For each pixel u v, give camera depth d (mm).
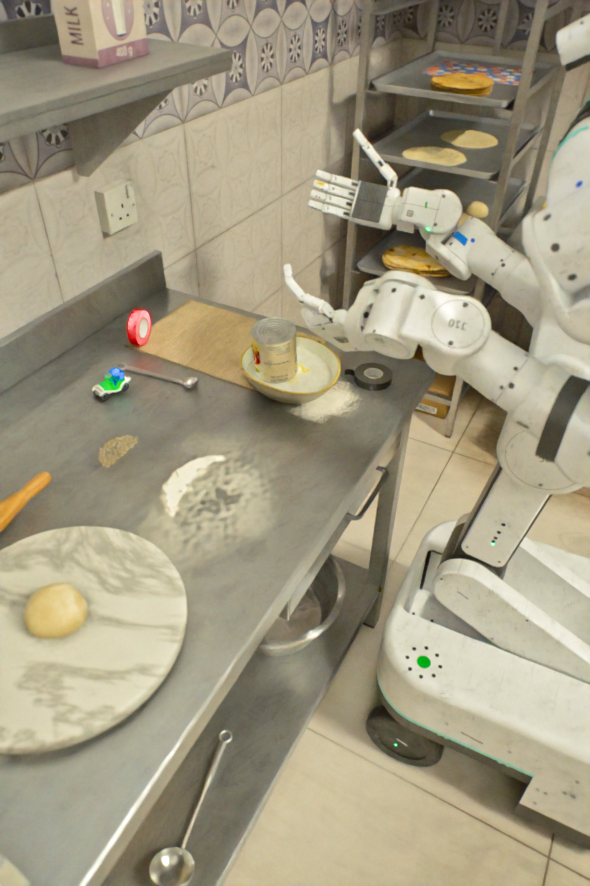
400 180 2402
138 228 1453
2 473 1049
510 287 1190
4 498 1007
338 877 1393
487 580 1313
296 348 1179
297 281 2263
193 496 1019
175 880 1204
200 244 1681
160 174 1461
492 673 1348
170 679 783
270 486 1040
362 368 1276
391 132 2215
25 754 713
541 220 719
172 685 777
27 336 1222
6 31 1010
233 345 1352
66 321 1298
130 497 1014
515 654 1388
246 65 1617
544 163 2415
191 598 872
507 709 1290
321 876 1393
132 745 722
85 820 665
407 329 826
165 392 1228
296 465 1080
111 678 744
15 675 744
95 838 652
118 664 757
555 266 711
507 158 1854
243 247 1874
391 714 1466
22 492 974
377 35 2212
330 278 2516
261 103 1726
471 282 2243
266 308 2121
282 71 1768
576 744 1241
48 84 877
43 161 1175
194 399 1213
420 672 1345
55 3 929
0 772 699
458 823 1478
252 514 992
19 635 784
